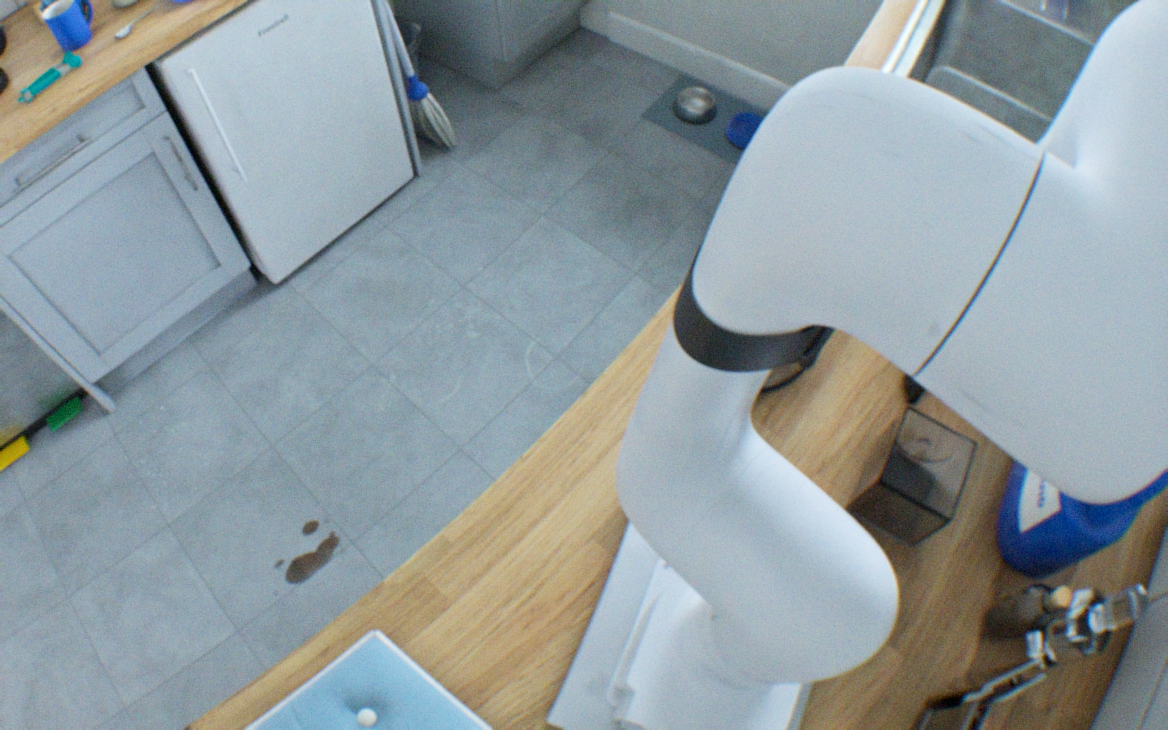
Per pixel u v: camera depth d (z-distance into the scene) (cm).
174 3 142.6
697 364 22.0
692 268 24.6
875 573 20.5
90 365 168.4
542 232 185.1
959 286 12.2
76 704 124.0
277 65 157.4
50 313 153.5
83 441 177.1
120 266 160.8
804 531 23.0
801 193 16.2
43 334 154.9
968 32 84.0
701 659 31.0
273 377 176.9
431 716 41.7
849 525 22.9
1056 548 27.9
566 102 218.5
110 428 178.1
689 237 168.7
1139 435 7.7
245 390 176.2
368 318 181.9
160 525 153.9
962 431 43.0
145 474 165.3
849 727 31.6
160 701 121.9
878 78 15.5
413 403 160.5
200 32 144.1
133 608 139.5
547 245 181.6
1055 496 28.8
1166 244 8.0
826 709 33.5
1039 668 26.0
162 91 155.2
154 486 162.2
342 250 201.3
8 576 151.5
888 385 49.2
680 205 176.7
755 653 23.6
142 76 140.0
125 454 171.0
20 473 174.1
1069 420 9.5
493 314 171.6
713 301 20.3
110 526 156.6
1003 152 12.1
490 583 50.6
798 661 21.0
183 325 191.2
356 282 191.6
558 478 55.4
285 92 162.6
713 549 25.0
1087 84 12.6
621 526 50.5
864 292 14.8
